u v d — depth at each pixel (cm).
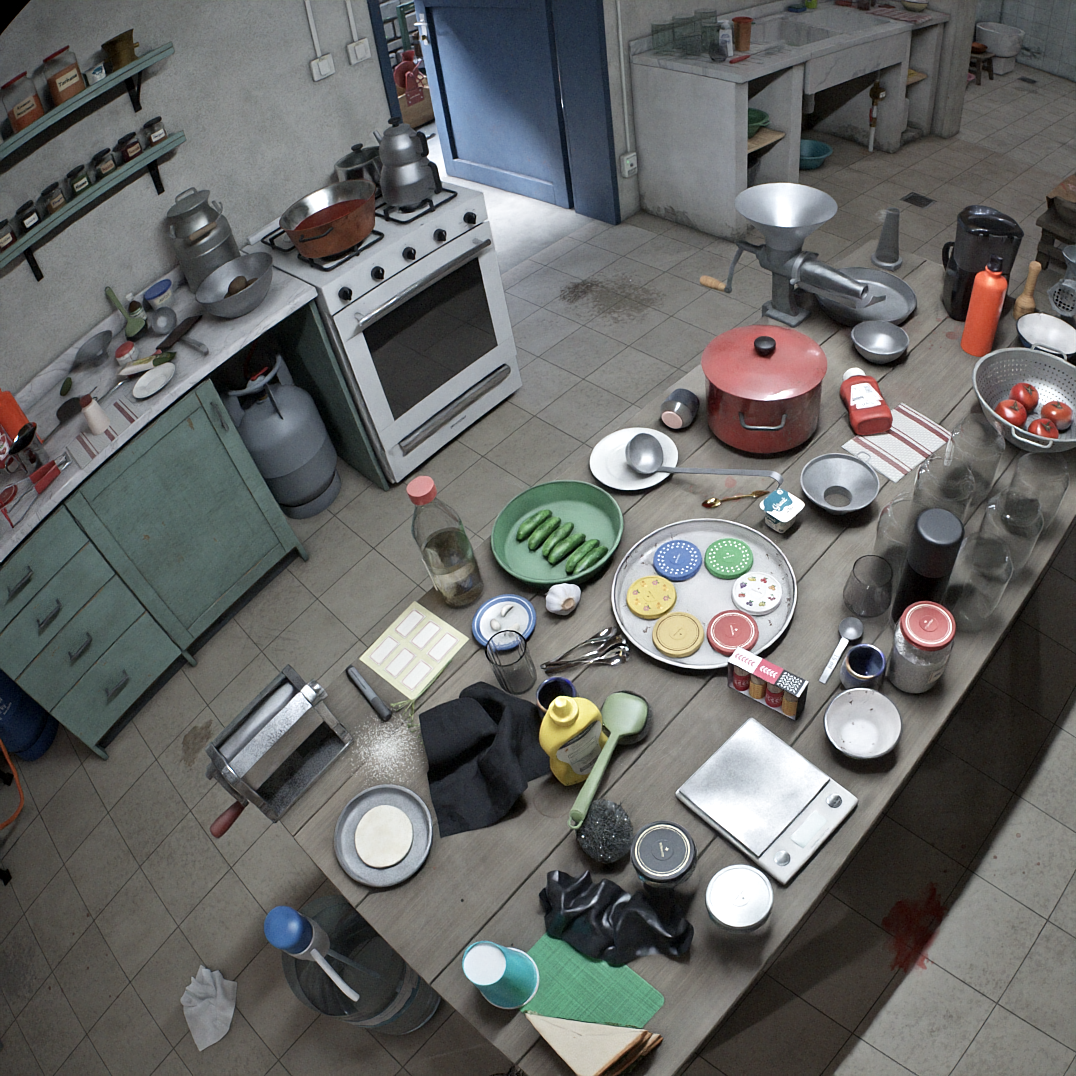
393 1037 168.6
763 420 148.7
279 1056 162.9
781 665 132.8
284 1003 170.9
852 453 158.9
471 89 344.3
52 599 165.7
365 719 127.1
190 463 189.2
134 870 186.9
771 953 107.4
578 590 136.4
